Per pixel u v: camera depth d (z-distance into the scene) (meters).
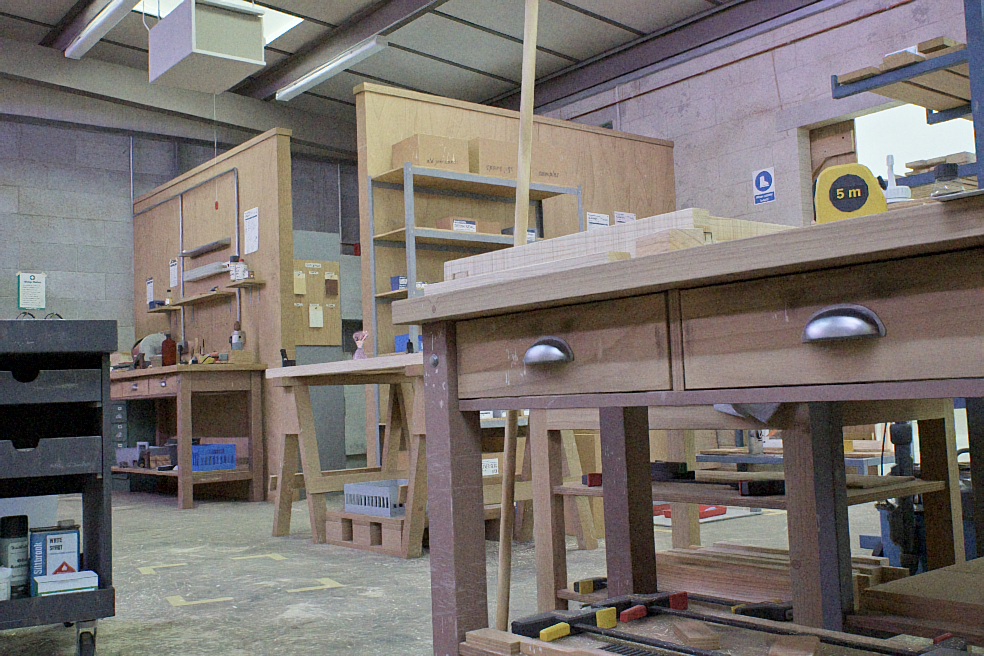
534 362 1.513
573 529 4.392
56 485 2.961
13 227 8.136
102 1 6.989
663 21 7.450
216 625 2.866
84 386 2.408
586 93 8.112
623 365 1.373
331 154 10.046
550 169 6.184
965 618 1.610
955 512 2.255
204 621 2.927
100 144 8.628
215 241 7.147
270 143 6.724
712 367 1.255
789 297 1.170
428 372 1.696
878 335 1.080
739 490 2.112
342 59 7.604
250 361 6.720
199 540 4.733
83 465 2.392
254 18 5.577
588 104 8.164
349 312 9.670
